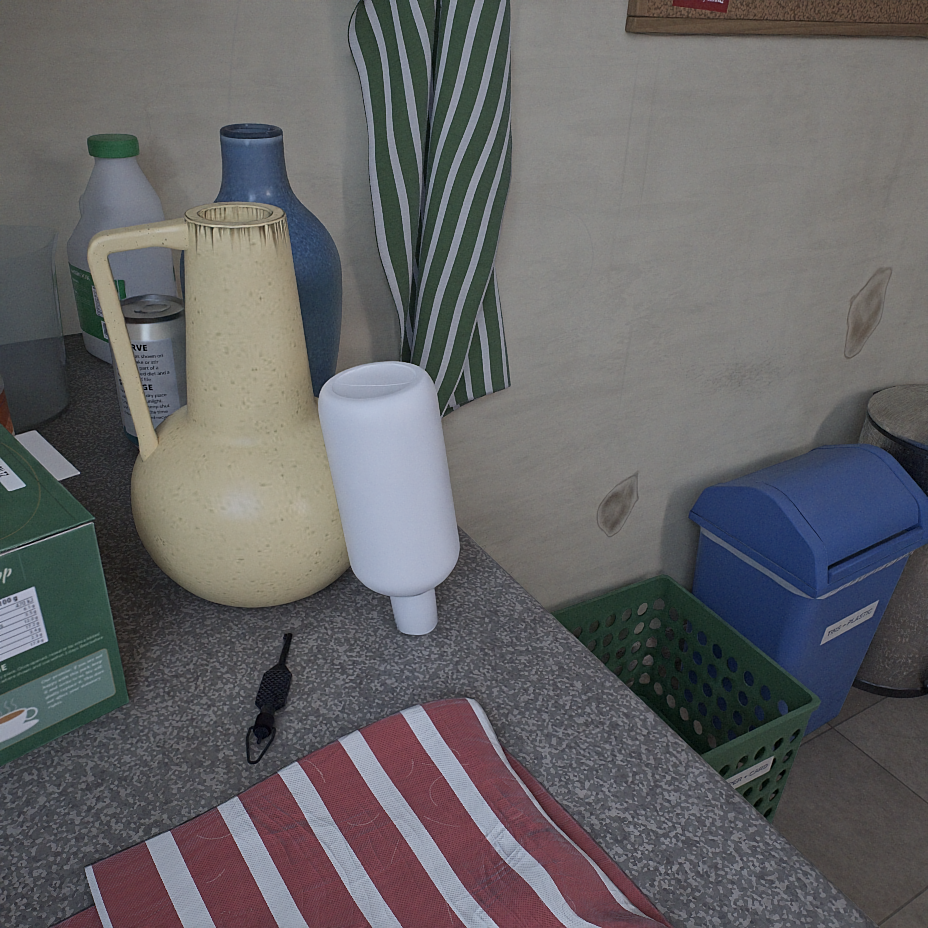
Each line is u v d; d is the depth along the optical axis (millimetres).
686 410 1503
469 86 944
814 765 1609
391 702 467
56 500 413
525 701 472
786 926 365
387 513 450
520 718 461
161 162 878
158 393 658
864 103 1393
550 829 384
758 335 1515
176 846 381
